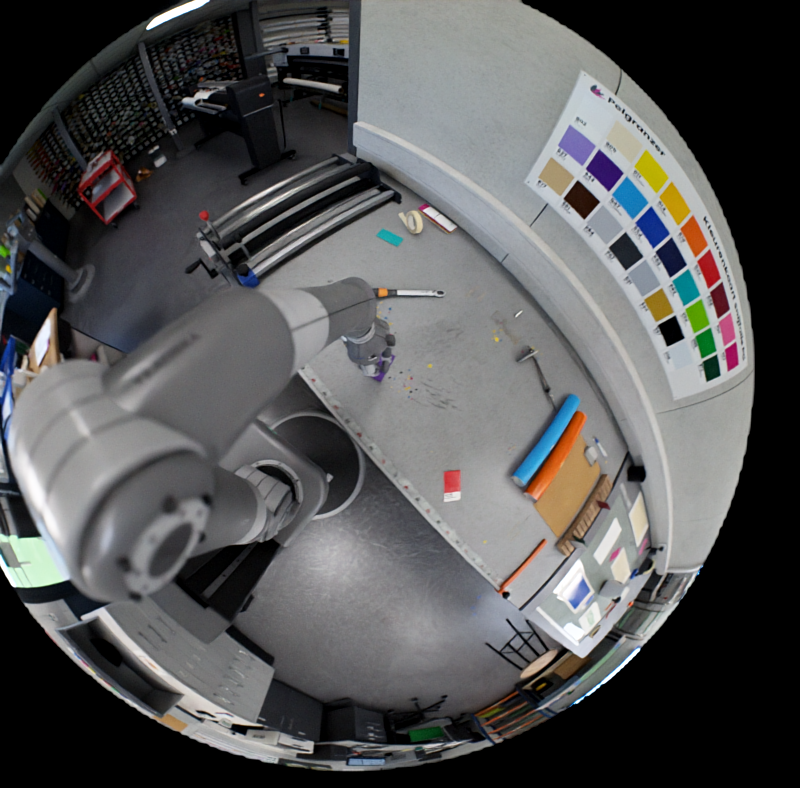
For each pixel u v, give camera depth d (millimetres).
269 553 439
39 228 1248
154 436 75
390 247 845
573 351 760
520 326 779
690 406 287
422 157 705
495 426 696
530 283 789
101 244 2035
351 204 900
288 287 800
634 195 241
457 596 1259
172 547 74
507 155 504
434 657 1079
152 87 1122
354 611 1244
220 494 151
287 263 824
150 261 1907
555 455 630
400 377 731
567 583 524
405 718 688
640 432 536
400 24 244
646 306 389
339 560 1353
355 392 719
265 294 170
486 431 692
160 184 2262
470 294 804
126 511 52
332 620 1219
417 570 1331
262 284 803
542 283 690
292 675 1009
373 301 420
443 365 741
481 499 642
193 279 1837
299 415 1327
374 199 851
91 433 57
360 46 412
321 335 226
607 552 535
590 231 447
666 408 415
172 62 1101
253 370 134
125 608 559
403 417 703
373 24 278
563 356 755
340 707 838
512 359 749
